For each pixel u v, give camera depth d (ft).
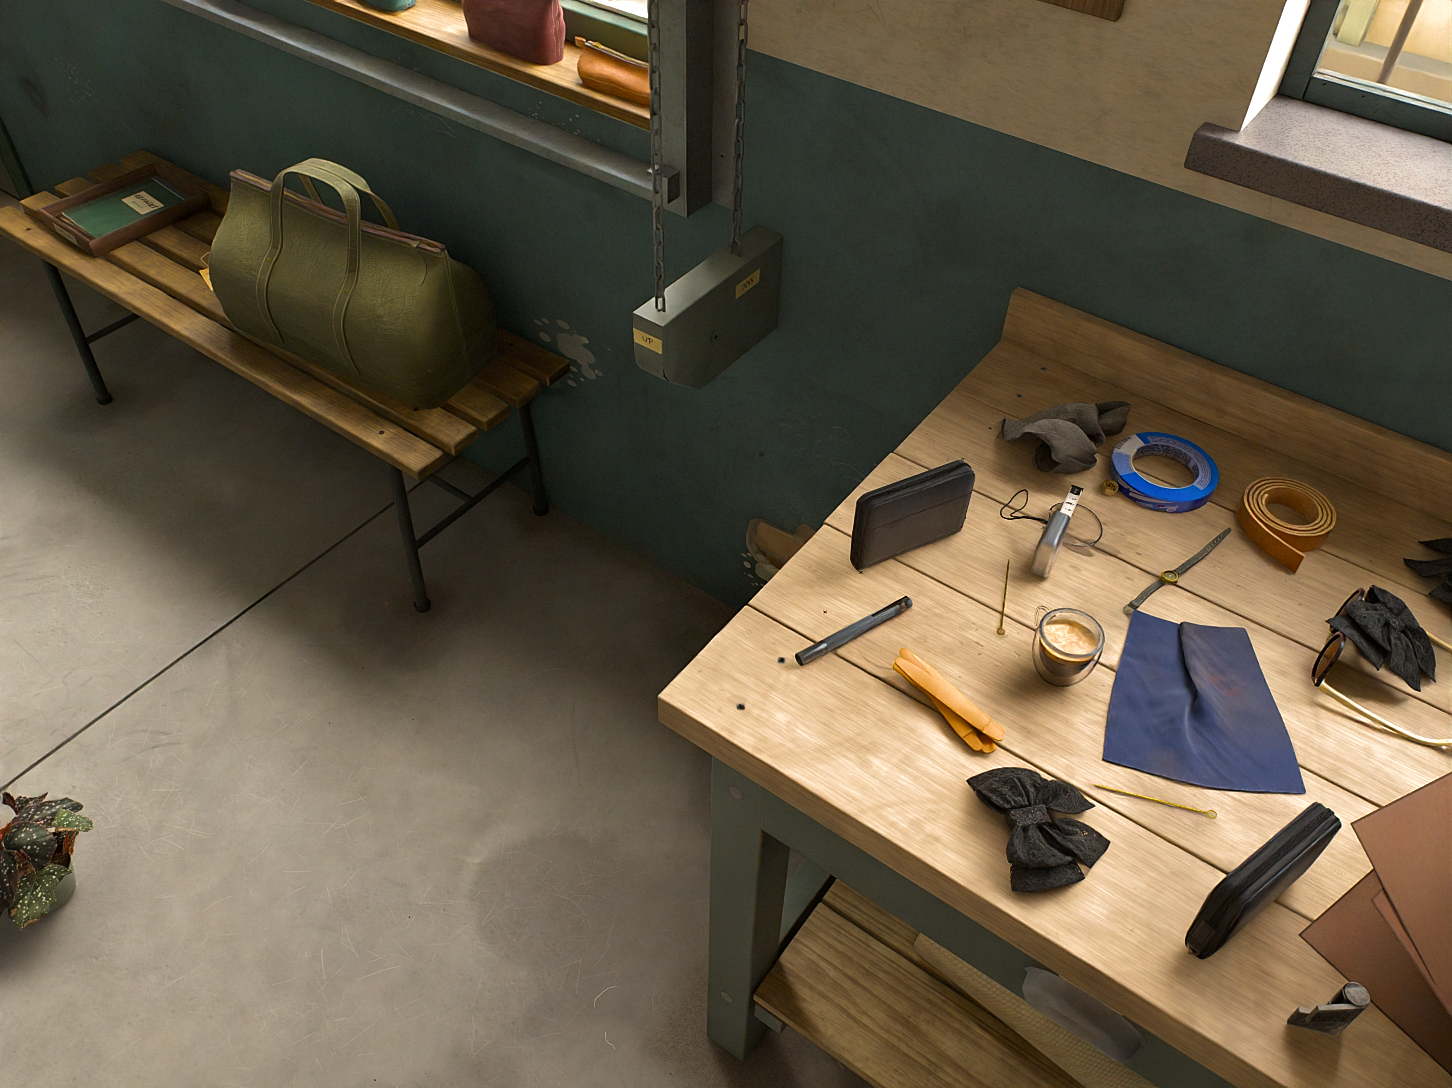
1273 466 4.514
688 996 5.866
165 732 6.882
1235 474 4.476
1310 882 3.283
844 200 5.196
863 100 4.840
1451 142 4.012
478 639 7.430
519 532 8.102
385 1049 5.648
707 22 5.010
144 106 8.440
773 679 3.734
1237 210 4.184
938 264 5.095
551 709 7.067
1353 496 4.406
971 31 4.387
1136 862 3.314
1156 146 4.223
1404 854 2.979
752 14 4.918
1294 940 3.162
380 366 6.548
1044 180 4.564
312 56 6.576
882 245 5.216
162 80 8.080
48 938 5.991
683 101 5.144
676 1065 5.630
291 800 6.586
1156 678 3.766
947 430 4.613
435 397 6.661
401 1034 5.699
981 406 4.723
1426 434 4.247
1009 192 4.685
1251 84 3.911
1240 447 4.587
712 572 7.561
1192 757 3.545
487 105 6.161
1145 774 3.519
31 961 5.905
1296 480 4.334
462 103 6.169
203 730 6.898
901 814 3.403
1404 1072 2.926
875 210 5.128
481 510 8.243
